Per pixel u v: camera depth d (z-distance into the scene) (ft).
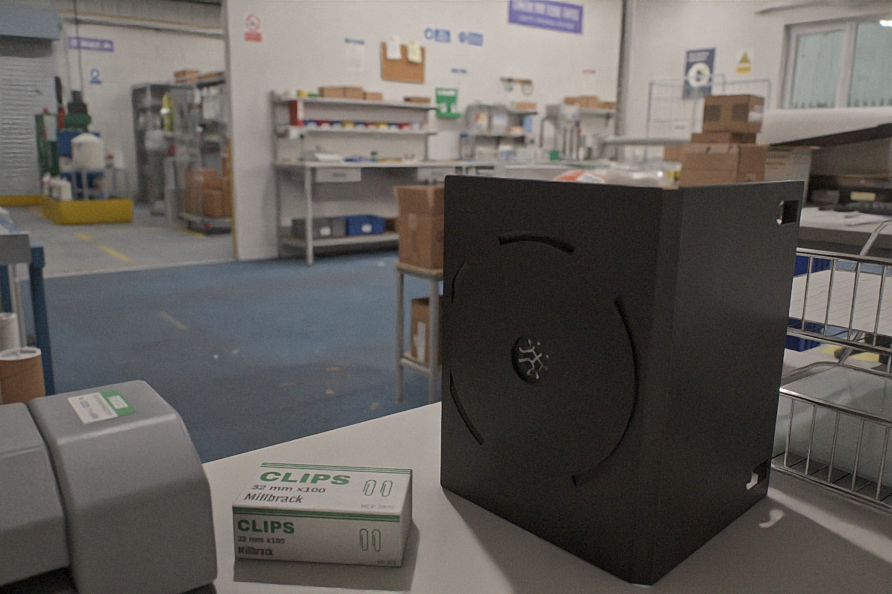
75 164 29.651
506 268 1.213
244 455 1.552
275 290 17.001
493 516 1.311
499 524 1.284
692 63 28.291
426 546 1.211
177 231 27.859
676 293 1.009
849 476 1.492
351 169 20.548
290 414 9.255
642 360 1.045
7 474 0.896
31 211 34.770
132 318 14.136
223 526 1.265
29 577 0.895
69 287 17.018
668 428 1.059
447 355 1.353
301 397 9.876
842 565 1.172
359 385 10.399
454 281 1.318
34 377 4.840
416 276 9.016
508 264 1.208
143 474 0.951
